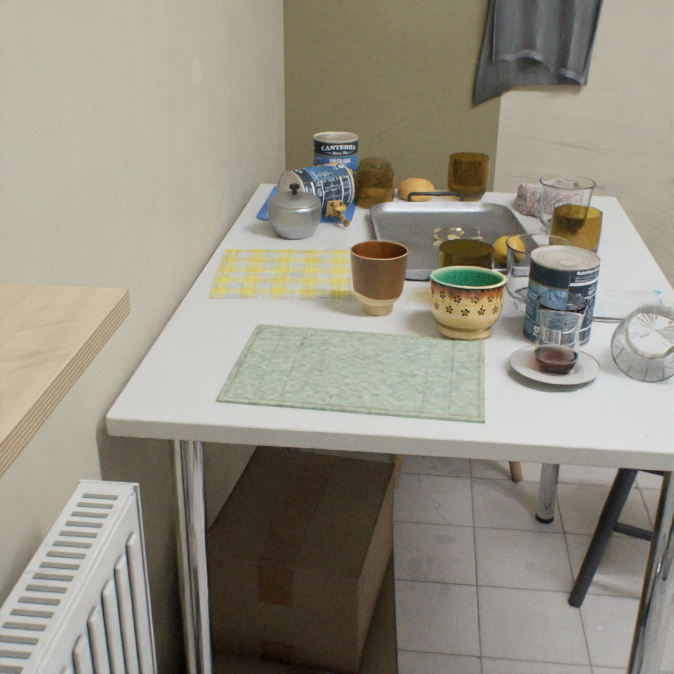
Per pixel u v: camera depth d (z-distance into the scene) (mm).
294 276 1404
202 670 1225
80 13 915
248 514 1385
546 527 2056
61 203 893
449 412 1020
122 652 834
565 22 2051
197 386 1078
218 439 1008
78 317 563
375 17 2124
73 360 516
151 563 1276
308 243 1551
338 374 1100
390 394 1057
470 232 1604
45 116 845
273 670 1339
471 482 2216
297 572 1275
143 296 1174
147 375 1102
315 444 998
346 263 1459
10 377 490
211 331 1220
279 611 1311
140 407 1031
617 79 2127
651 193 2230
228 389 1063
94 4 951
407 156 2253
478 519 2080
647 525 2067
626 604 1828
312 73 2192
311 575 1272
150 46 1148
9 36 765
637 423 1010
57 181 880
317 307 1299
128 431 1015
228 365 1129
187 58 1324
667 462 962
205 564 1161
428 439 980
